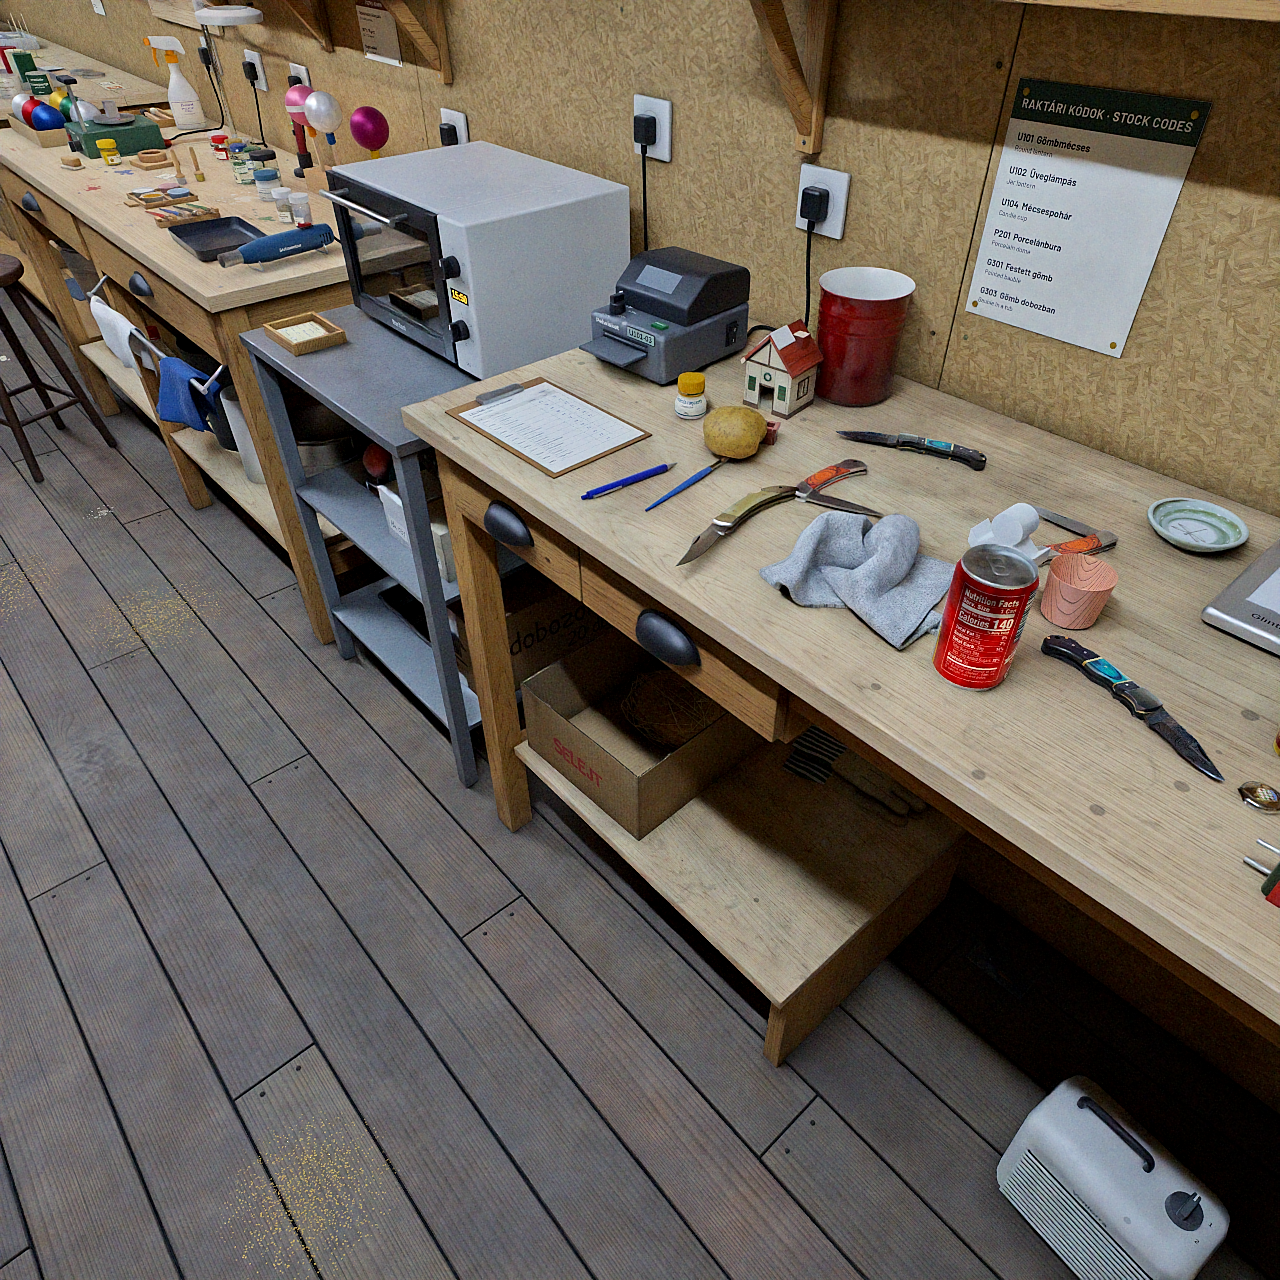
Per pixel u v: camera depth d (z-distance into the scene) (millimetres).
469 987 1546
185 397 1896
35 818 1827
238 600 2370
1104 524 1010
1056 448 1144
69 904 1675
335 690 2108
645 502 1049
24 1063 1456
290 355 1612
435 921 1643
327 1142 1362
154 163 2346
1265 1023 653
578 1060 1451
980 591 738
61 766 1932
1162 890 649
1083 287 1070
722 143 1377
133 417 3161
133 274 2009
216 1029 1494
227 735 2000
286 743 1981
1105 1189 1117
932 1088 1419
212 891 1694
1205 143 926
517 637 1792
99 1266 1248
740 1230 1273
